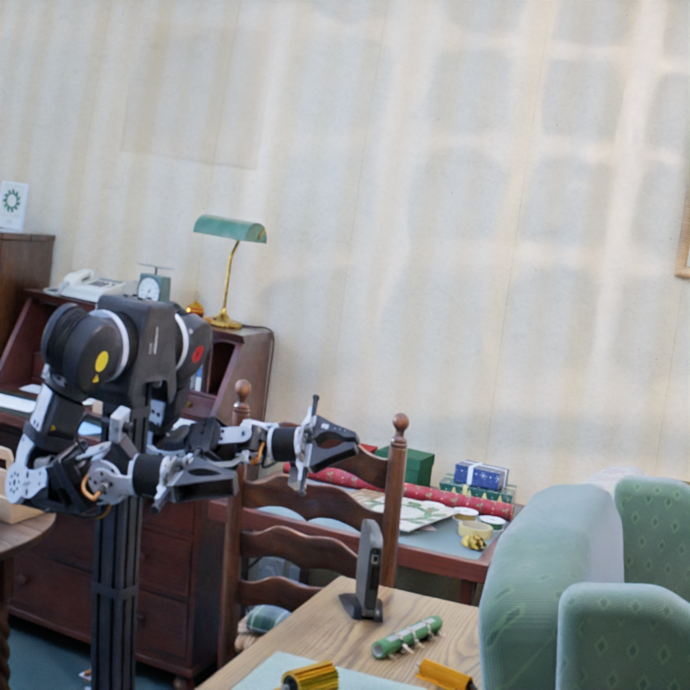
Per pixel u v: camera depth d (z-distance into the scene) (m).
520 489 3.594
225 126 3.646
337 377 3.635
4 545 2.008
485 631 1.542
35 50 3.707
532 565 1.594
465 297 3.592
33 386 3.393
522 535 1.666
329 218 3.623
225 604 2.583
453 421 3.606
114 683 1.753
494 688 1.541
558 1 3.542
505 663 1.529
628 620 1.418
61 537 3.255
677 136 3.523
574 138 3.549
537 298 3.573
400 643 1.989
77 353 1.555
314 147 3.621
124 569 1.766
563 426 3.577
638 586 1.455
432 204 3.593
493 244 3.580
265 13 3.624
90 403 3.345
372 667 1.898
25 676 3.030
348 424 3.636
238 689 1.666
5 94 3.722
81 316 1.593
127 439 1.498
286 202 3.634
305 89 3.619
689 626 1.430
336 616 2.116
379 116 3.600
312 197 3.626
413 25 3.583
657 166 3.530
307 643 1.942
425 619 2.110
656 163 3.530
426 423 3.614
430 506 3.174
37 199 3.718
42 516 2.260
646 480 2.255
